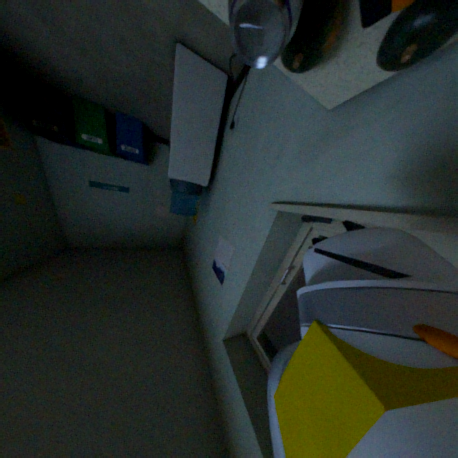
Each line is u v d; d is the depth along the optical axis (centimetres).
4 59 105.5
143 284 171.3
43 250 182.4
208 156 103.0
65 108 142.4
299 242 55.6
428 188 19.5
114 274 180.8
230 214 82.5
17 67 111.5
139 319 124.3
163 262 234.8
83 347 96.3
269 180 51.6
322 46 16.9
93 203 209.5
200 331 123.0
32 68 109.7
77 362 87.9
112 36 75.7
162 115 144.0
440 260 5.8
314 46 16.9
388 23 16.4
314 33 15.9
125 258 226.2
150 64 88.5
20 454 56.5
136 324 119.2
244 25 12.0
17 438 59.8
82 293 141.8
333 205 30.6
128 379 84.2
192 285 176.7
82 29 74.8
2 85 126.7
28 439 60.0
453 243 25.6
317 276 8.8
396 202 22.1
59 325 107.8
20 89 123.2
